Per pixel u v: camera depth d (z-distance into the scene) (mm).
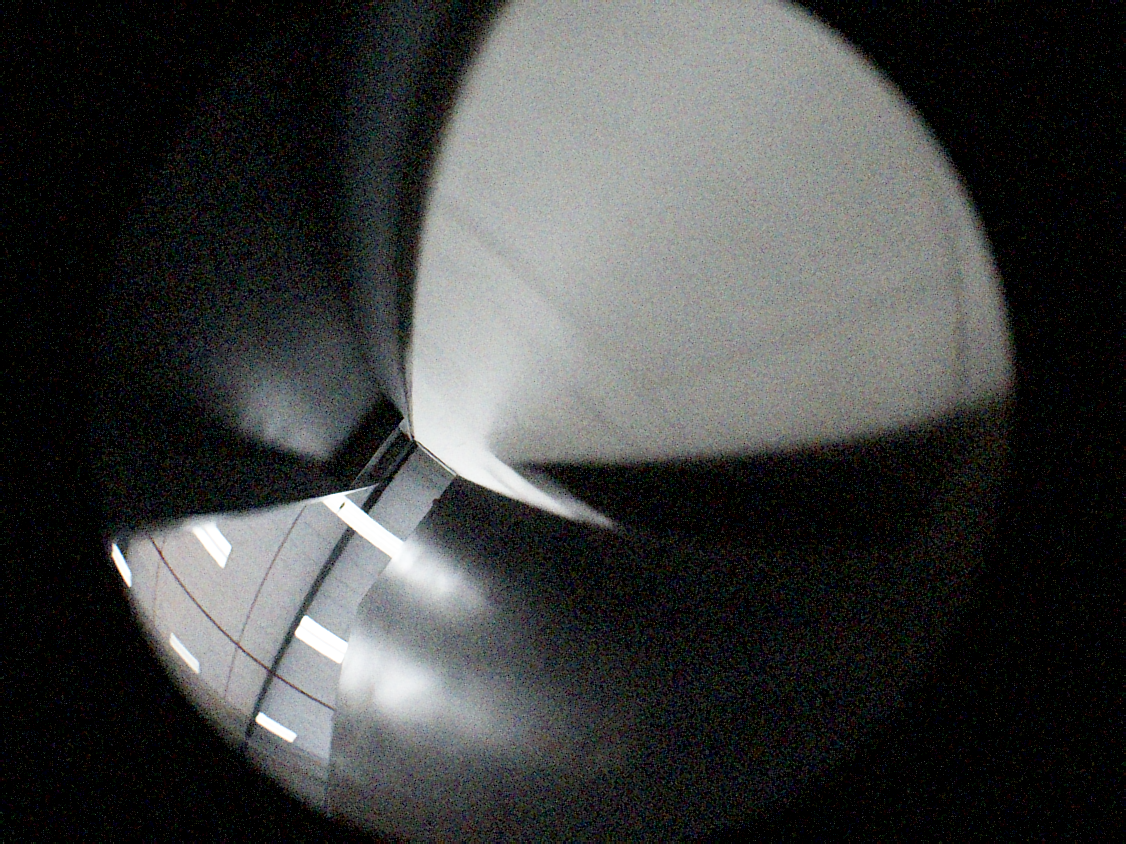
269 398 210
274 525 3720
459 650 133
